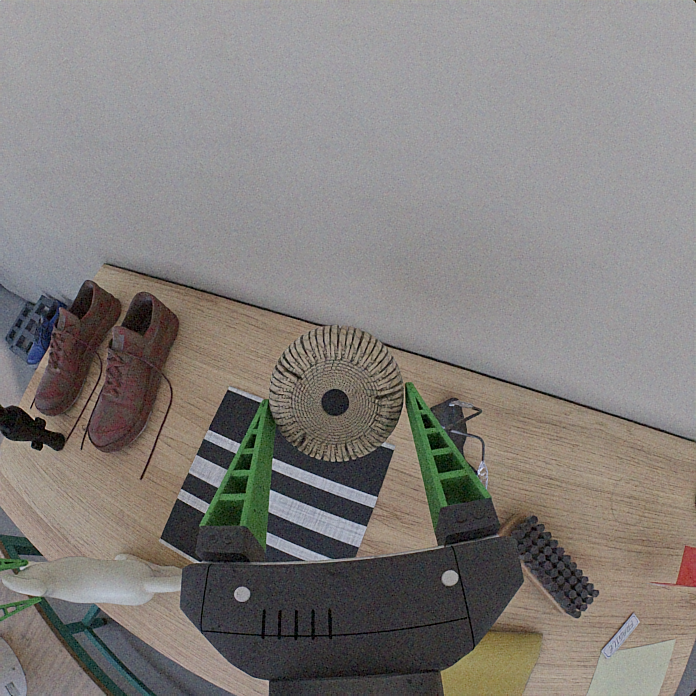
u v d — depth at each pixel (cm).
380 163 23.0
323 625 8.8
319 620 8.9
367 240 30.6
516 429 39.4
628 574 28.8
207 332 48.1
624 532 31.5
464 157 20.1
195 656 28.4
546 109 14.9
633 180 15.5
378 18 13.7
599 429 38.1
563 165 17.3
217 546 11.8
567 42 11.0
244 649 8.1
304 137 22.9
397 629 8.4
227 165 27.7
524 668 24.9
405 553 11.8
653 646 22.7
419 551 11.8
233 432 41.1
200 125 24.2
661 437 36.3
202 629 8.7
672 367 26.8
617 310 25.0
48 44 17.0
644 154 13.7
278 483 38.1
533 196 20.3
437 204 24.3
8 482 37.8
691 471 33.2
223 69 19.0
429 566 10.1
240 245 38.1
